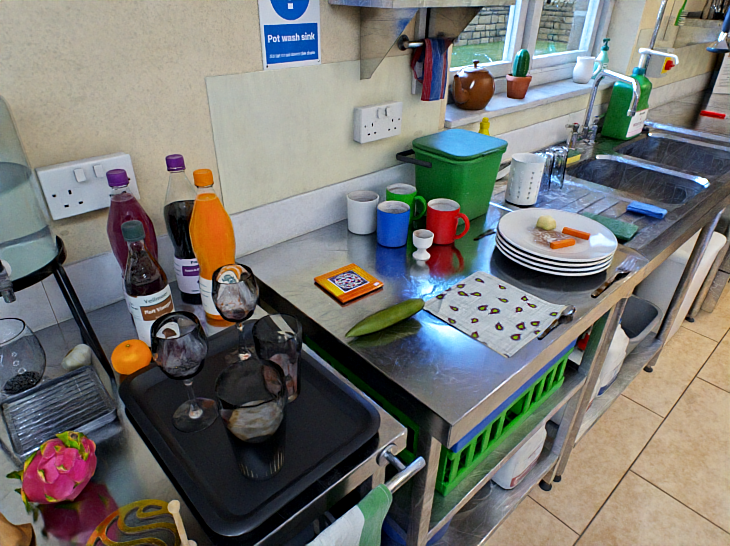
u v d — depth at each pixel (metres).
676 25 2.248
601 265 1.048
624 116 2.057
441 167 1.225
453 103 1.651
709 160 2.102
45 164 0.798
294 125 1.096
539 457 1.515
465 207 1.272
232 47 0.932
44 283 0.863
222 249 0.847
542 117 1.843
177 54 0.869
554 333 0.904
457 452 0.960
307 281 1.043
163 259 1.002
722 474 1.679
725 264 2.299
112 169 0.804
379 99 1.240
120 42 0.801
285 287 1.022
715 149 2.074
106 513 0.586
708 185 1.653
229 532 0.547
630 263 1.118
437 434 0.749
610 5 2.124
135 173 0.902
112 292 0.956
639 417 1.896
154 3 0.812
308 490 0.618
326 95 1.123
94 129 0.826
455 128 1.503
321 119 1.141
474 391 0.772
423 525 0.907
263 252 1.150
